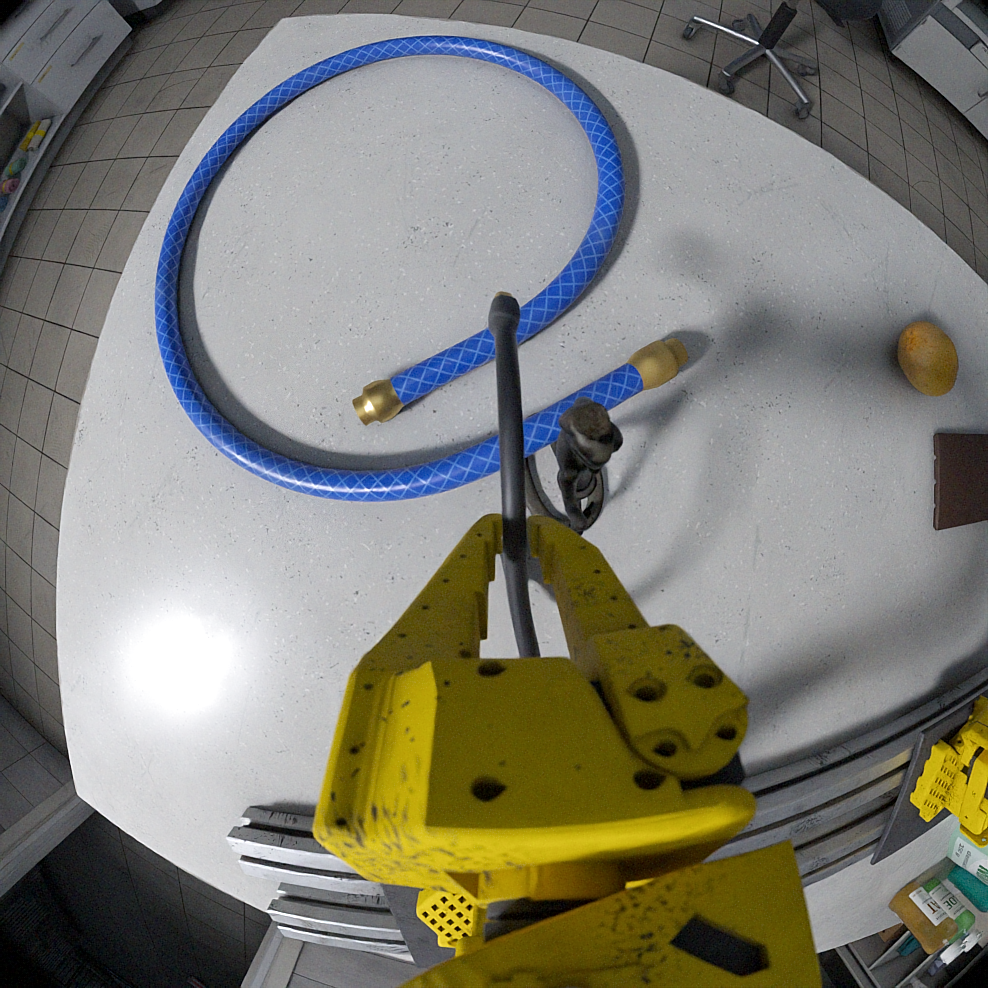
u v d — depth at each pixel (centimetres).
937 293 24.4
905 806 21.4
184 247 24.3
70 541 25.1
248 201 24.2
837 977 84.0
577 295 23.5
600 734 5.9
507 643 25.3
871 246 24.3
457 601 10.3
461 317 24.6
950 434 24.2
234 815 25.9
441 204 24.3
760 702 25.5
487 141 24.1
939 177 100.6
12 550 105.7
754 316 24.6
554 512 25.0
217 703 25.5
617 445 15.4
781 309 24.6
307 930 22.6
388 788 5.8
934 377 21.2
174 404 24.7
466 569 11.3
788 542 25.1
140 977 119.5
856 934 27.4
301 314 24.5
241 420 24.8
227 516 25.0
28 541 105.5
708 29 99.0
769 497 25.0
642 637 7.8
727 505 25.0
